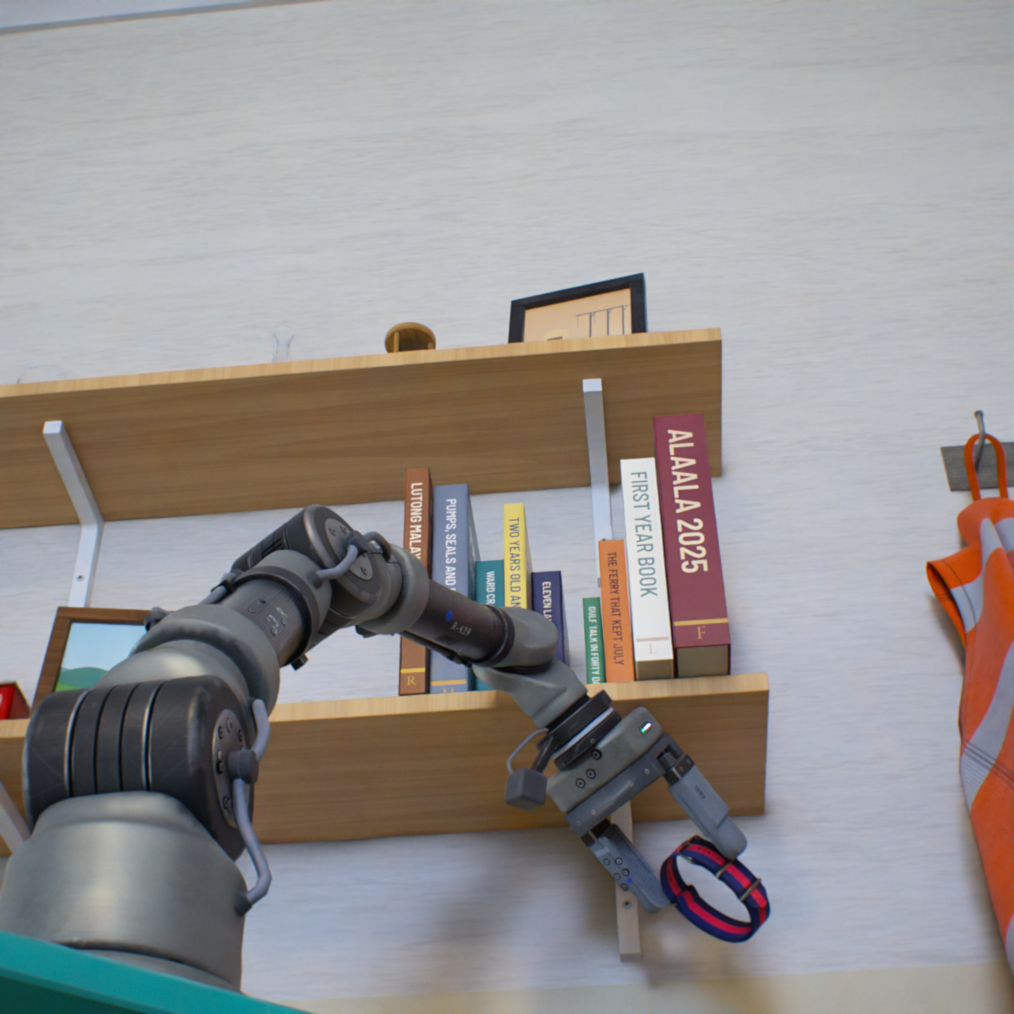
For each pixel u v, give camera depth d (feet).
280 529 3.487
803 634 5.409
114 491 5.890
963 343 6.153
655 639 4.546
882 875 4.847
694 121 7.129
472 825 5.034
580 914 4.866
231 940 2.332
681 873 4.917
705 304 6.416
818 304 6.356
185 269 6.849
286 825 5.027
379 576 3.571
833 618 5.437
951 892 4.790
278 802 4.928
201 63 7.768
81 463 5.779
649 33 7.564
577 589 5.615
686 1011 4.647
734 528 5.713
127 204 7.158
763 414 6.029
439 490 5.158
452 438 5.701
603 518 5.730
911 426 5.923
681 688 4.544
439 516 5.092
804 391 6.080
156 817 2.357
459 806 4.951
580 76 7.409
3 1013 1.430
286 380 5.487
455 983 4.768
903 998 4.605
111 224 7.083
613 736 4.266
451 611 4.020
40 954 1.399
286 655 3.120
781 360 6.189
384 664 5.499
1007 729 4.551
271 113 7.464
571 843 5.016
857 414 5.984
